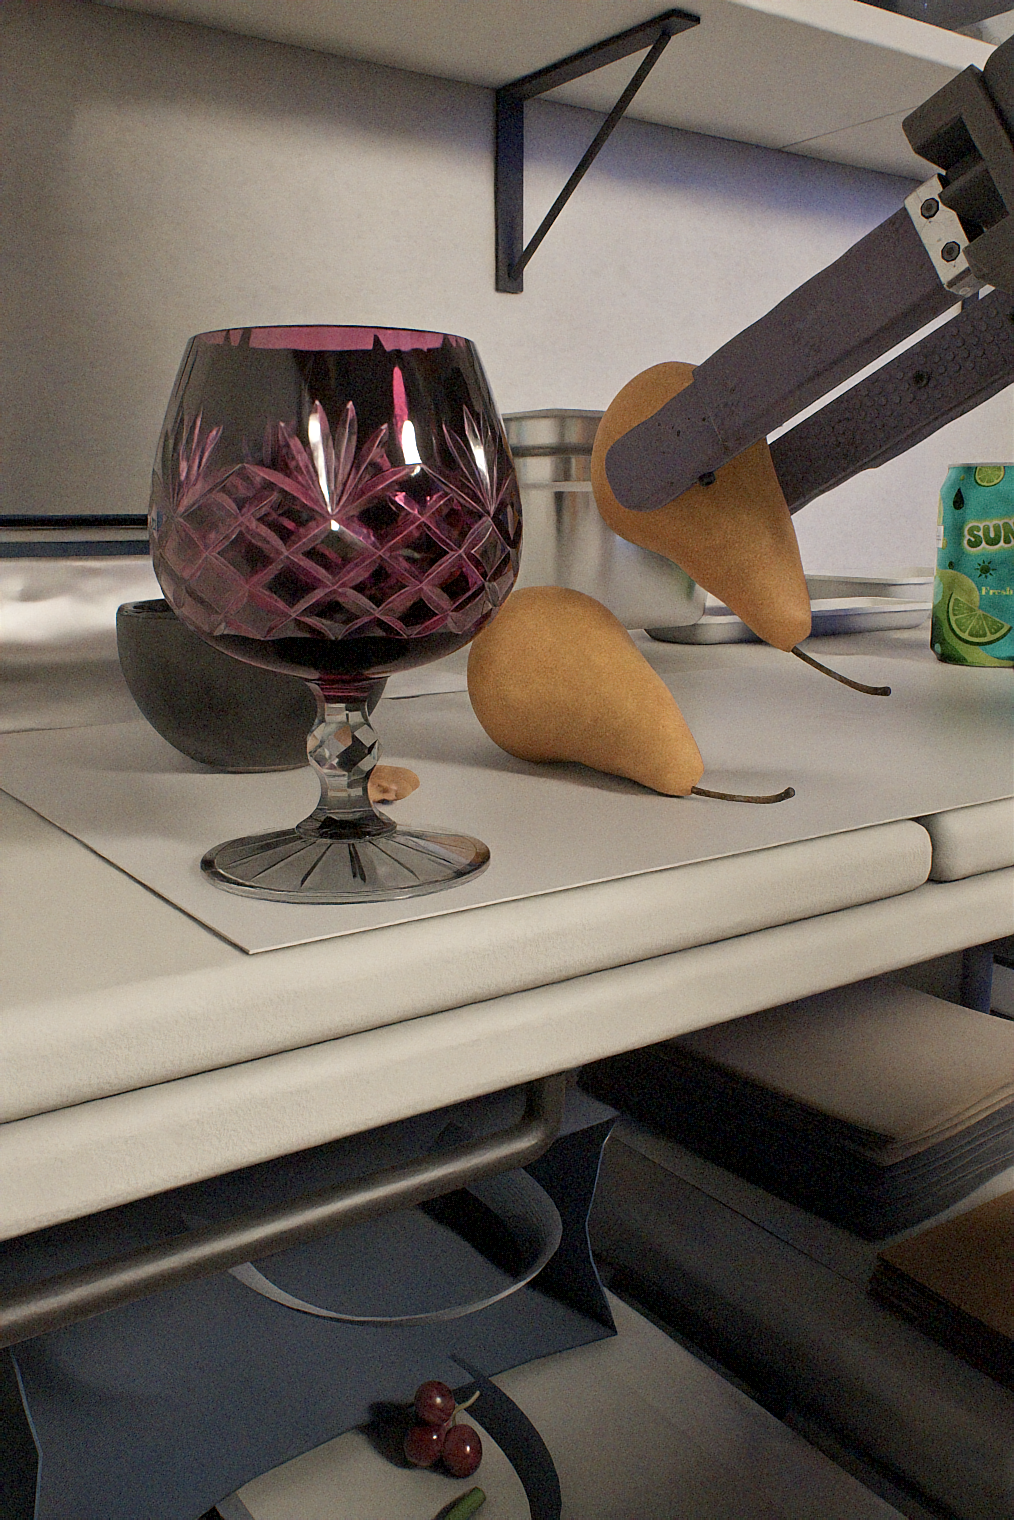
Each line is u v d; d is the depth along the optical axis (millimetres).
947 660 761
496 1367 645
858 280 346
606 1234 829
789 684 674
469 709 592
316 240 941
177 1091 260
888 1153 763
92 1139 249
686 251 1135
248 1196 592
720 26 870
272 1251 282
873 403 431
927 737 517
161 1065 255
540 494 717
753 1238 776
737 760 471
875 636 940
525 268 1045
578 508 714
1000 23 1320
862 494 1309
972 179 308
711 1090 865
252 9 839
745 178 1160
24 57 814
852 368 358
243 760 440
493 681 441
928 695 633
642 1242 799
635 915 320
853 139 1138
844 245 1243
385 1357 652
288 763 447
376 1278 716
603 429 433
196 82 876
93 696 644
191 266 892
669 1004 331
